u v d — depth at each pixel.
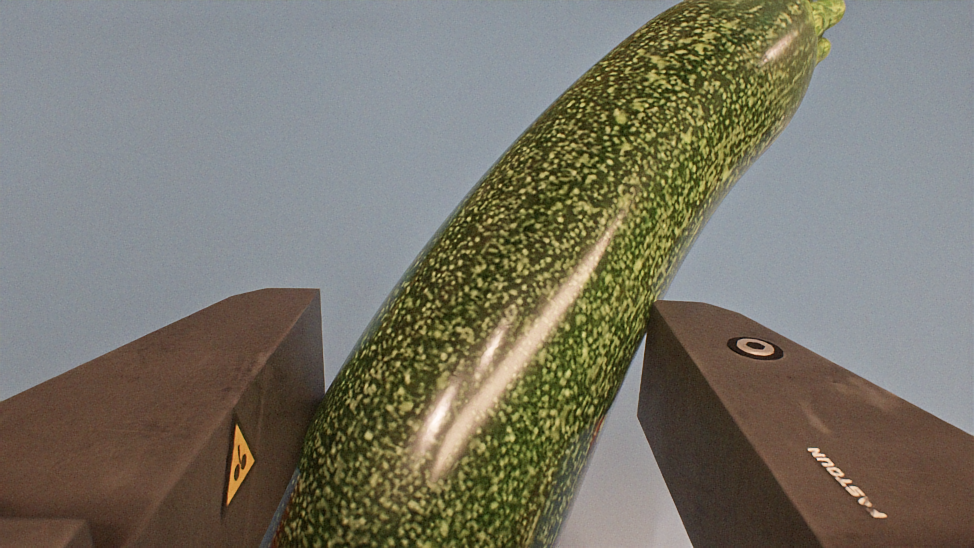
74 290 0.408
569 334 0.104
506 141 0.475
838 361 0.398
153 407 0.078
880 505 0.064
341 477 0.099
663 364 0.109
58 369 0.383
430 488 0.095
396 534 0.094
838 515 0.062
